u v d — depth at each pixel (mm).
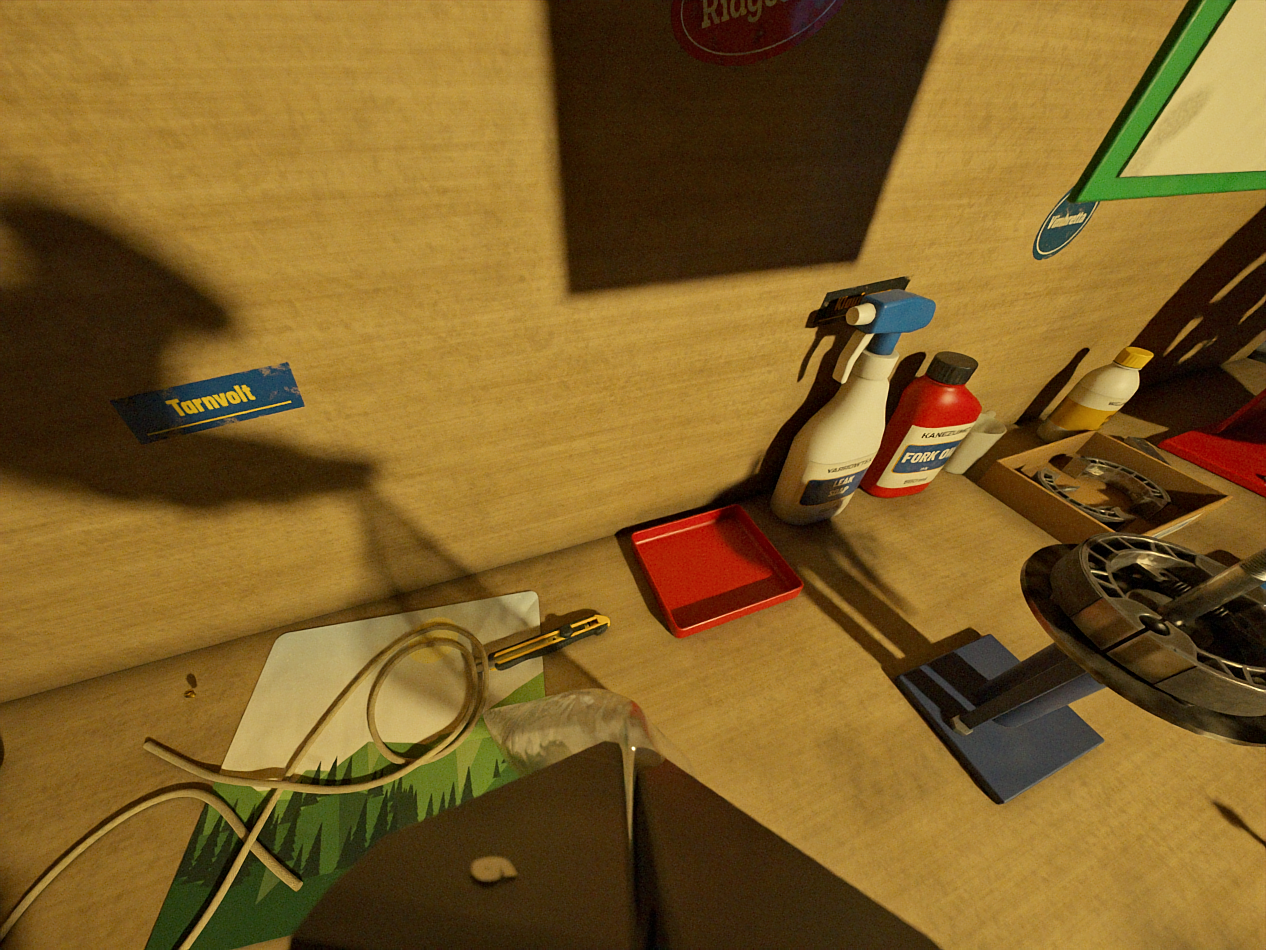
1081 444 581
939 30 253
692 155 255
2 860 276
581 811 52
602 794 58
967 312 440
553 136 226
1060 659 273
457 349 286
